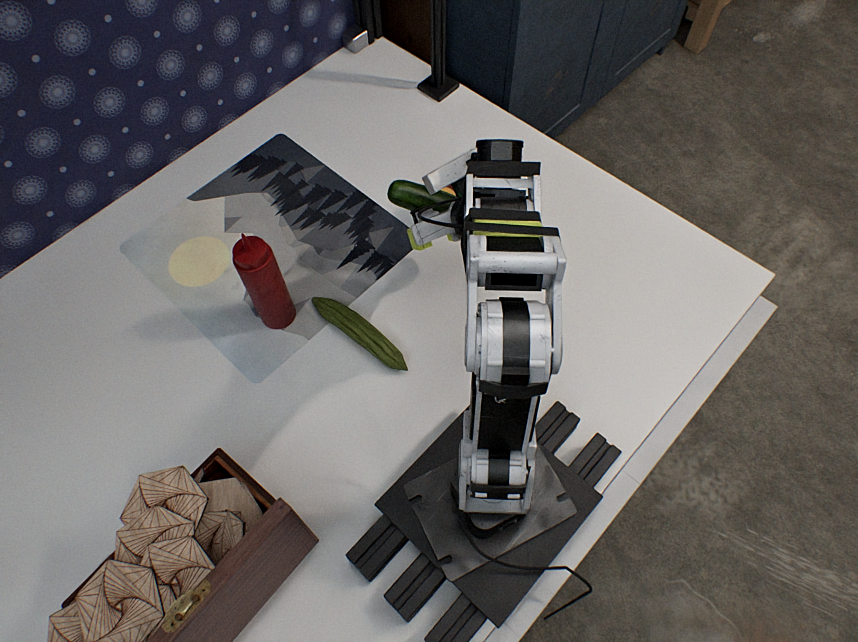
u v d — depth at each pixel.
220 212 1.111
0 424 0.924
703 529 1.484
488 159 0.744
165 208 1.122
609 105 2.205
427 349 0.964
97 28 0.930
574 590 1.427
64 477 0.881
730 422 1.614
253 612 0.734
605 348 0.955
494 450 0.655
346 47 1.320
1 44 0.849
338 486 0.862
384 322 0.990
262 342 0.977
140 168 1.134
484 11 1.508
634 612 1.401
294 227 1.089
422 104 1.234
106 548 0.831
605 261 1.035
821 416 1.614
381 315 0.996
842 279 1.818
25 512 0.858
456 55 1.686
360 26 1.310
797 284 1.814
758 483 1.534
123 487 0.871
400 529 0.786
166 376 0.955
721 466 1.558
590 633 1.383
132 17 0.959
